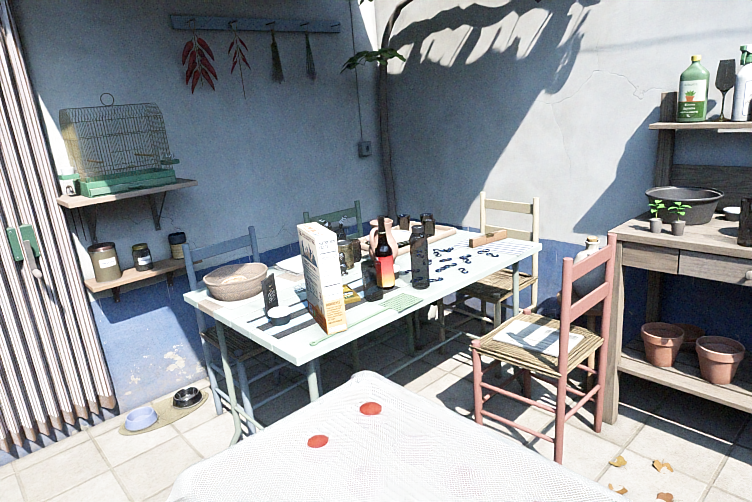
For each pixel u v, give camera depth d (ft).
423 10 9.722
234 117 8.921
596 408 6.884
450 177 10.249
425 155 10.598
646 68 7.141
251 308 5.896
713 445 6.557
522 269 9.515
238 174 9.135
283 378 9.046
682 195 6.924
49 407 7.551
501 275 9.053
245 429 7.702
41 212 7.006
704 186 6.880
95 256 7.385
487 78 9.059
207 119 8.603
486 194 9.698
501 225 9.620
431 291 5.942
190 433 7.719
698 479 6.034
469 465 2.740
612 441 6.784
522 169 8.992
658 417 7.179
